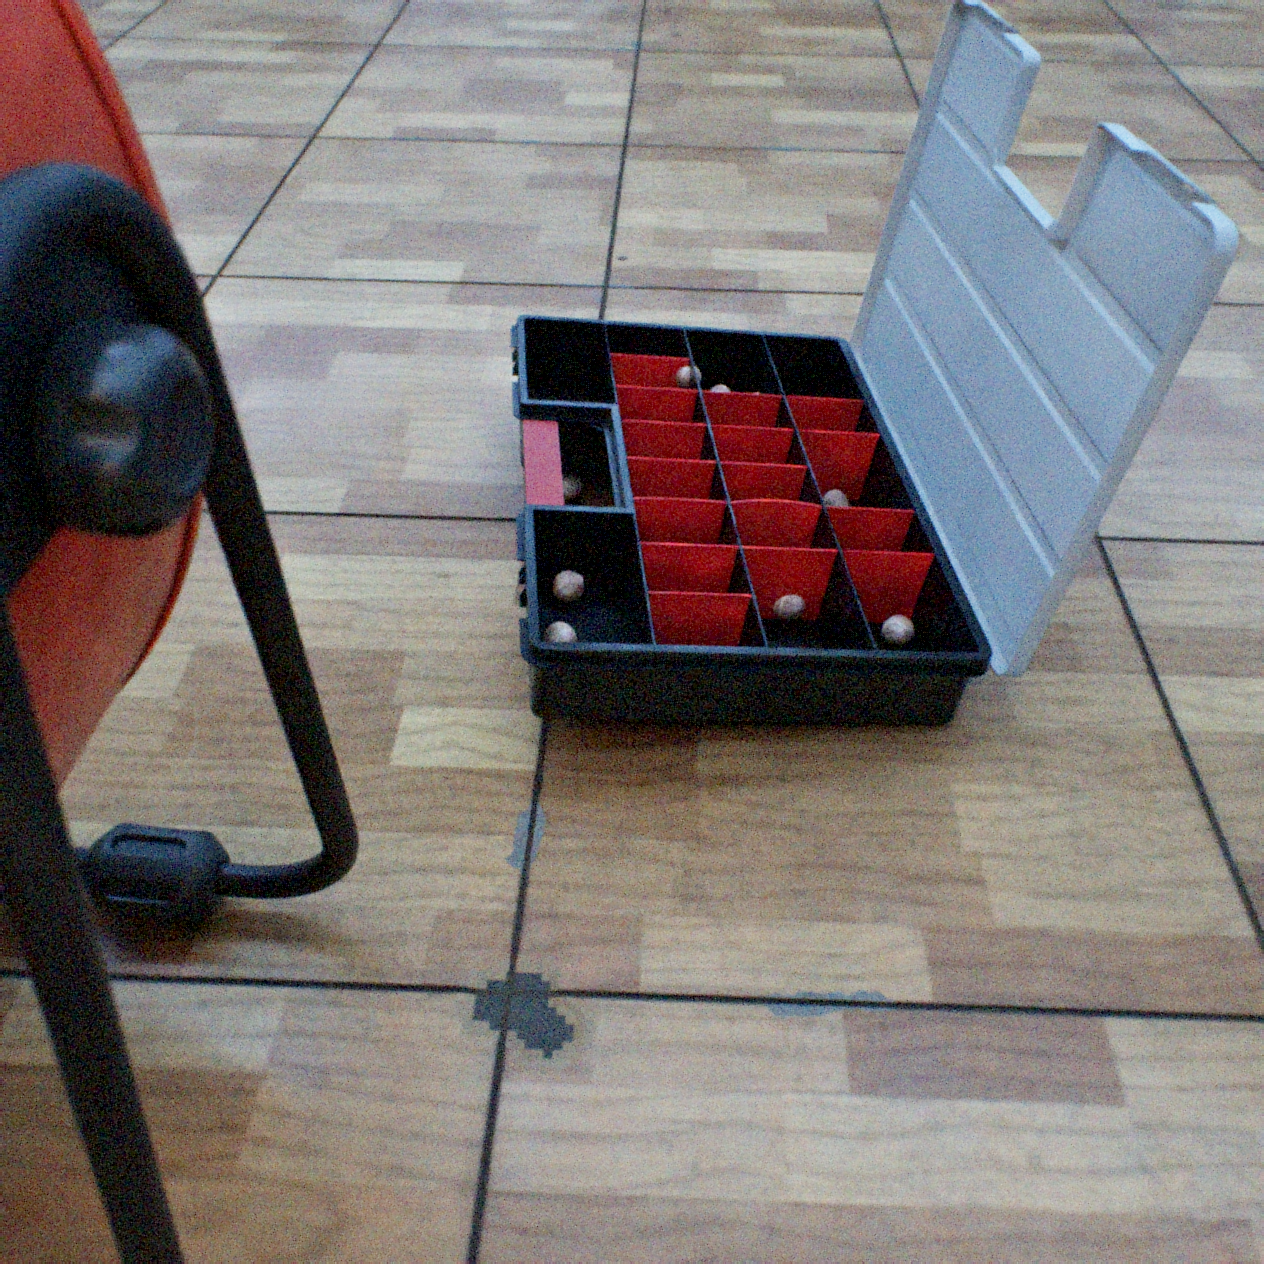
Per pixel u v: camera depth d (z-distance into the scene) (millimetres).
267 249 1419
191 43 2030
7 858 318
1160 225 669
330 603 934
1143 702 865
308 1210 588
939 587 870
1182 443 1127
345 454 1092
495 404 1162
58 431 305
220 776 799
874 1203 595
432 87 1875
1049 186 1604
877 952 704
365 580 956
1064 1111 632
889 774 809
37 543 321
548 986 685
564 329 1088
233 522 447
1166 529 1024
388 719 841
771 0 2292
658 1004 676
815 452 1008
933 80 985
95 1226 581
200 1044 654
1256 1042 664
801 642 890
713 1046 657
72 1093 375
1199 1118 630
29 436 313
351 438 1113
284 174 1596
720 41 2083
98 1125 383
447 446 1105
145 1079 638
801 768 812
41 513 322
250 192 1549
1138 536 1016
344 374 1201
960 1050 657
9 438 304
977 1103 635
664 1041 659
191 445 342
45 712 382
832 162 1658
